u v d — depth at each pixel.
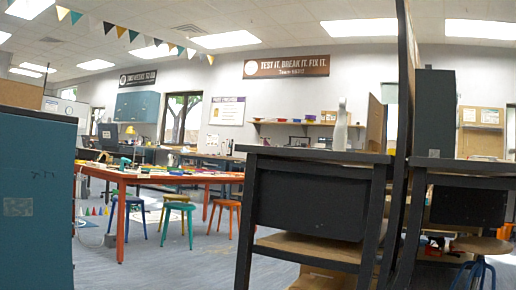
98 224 3.121
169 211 2.784
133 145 6.715
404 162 1.042
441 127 1.009
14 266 0.763
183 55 6.819
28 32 5.207
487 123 3.937
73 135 0.971
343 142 1.177
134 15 4.700
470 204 1.568
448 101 1.000
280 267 2.533
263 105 5.920
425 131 1.038
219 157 5.502
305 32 4.975
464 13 3.265
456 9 3.236
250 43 5.741
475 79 4.076
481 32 3.591
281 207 1.359
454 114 0.986
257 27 4.984
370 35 4.653
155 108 7.190
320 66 5.418
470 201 1.570
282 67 5.778
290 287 1.352
